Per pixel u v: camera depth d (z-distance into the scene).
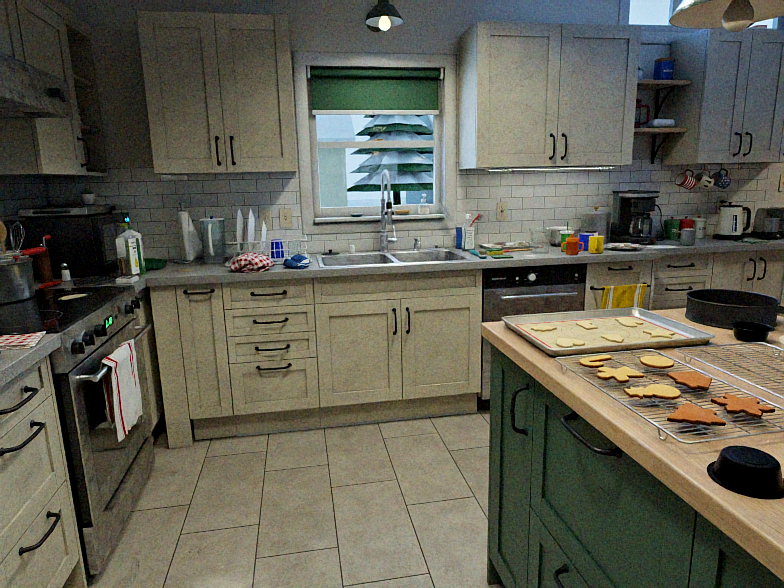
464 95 3.113
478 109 2.925
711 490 0.728
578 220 3.530
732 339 1.386
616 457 0.986
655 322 1.553
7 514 1.353
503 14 3.176
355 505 2.228
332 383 2.837
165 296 2.584
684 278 3.227
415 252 3.215
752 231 3.669
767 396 1.029
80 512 1.767
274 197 3.153
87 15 2.799
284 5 2.956
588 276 2.968
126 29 2.844
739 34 3.106
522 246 3.181
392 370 2.874
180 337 2.639
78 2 2.780
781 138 3.298
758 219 3.616
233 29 2.637
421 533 2.042
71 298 2.069
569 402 1.089
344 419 2.952
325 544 1.992
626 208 3.405
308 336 2.753
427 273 2.797
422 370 2.914
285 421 2.893
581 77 2.999
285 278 2.630
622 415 0.962
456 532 2.043
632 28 2.986
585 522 1.128
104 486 1.857
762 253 3.289
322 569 1.864
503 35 2.870
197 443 2.794
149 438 2.372
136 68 2.890
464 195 3.357
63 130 2.431
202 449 2.729
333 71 3.081
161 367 2.651
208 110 2.684
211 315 2.650
